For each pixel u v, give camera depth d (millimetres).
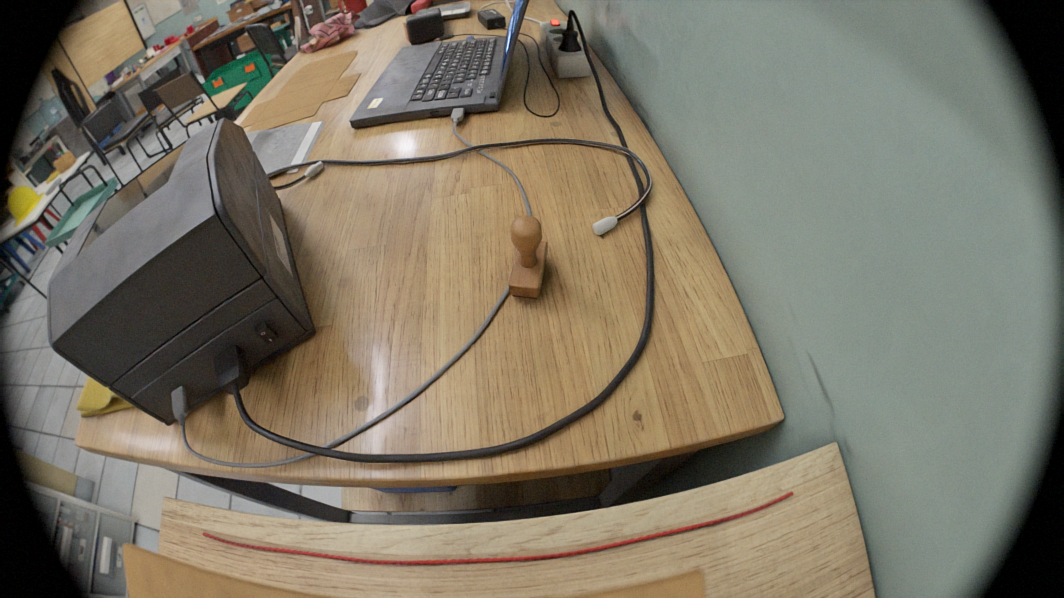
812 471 182
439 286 338
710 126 321
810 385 226
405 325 316
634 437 255
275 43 1820
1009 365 77
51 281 148
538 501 841
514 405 274
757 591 148
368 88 608
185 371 236
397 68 610
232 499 943
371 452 254
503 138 469
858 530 155
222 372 241
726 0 235
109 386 188
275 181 459
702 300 318
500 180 419
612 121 478
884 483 147
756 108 245
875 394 162
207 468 238
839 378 195
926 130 108
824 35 154
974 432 92
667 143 428
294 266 347
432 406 275
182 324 214
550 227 373
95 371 172
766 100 230
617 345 298
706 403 266
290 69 769
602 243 359
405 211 398
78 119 2189
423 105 506
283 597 57
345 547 172
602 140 459
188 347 227
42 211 1011
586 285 332
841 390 193
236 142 281
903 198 133
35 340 1326
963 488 92
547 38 604
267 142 500
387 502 839
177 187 190
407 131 497
